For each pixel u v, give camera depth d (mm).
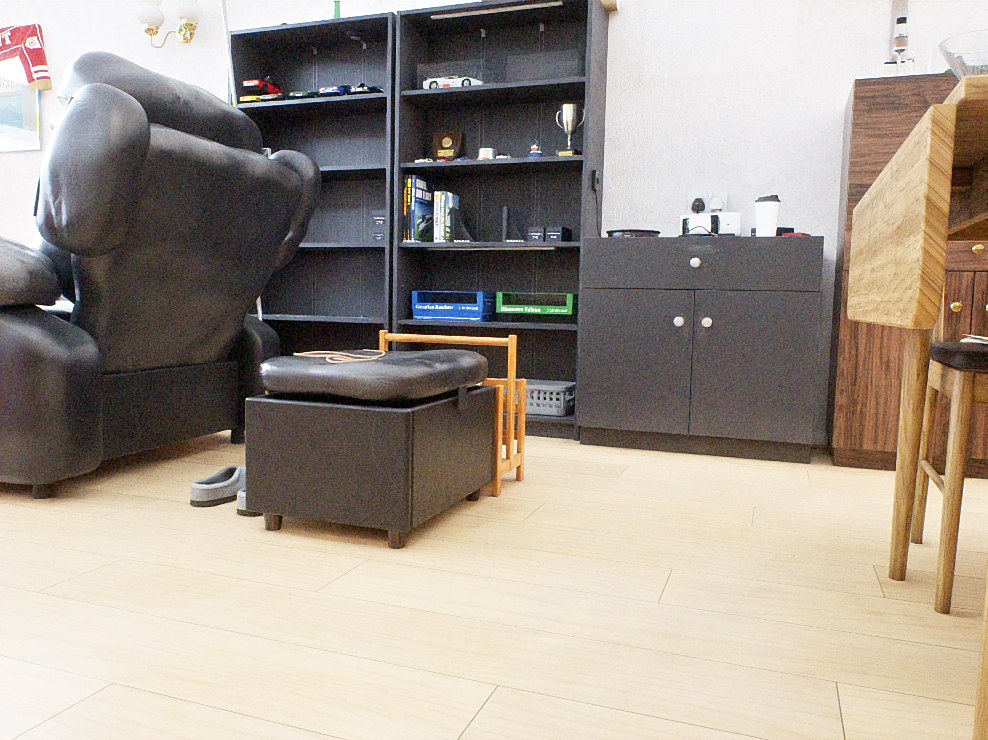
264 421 1677
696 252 2644
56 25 4061
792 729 959
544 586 1425
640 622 1273
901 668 1130
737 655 1160
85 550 1565
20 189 4229
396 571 1486
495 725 952
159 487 2092
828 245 2867
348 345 3575
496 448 2060
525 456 2634
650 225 3084
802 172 2880
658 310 2701
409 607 1313
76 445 1884
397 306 3191
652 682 1071
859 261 1377
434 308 3211
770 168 2917
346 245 3257
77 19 4010
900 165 945
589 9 2830
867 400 2497
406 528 1579
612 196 3128
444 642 1181
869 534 1807
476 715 975
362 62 3448
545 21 3122
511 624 1253
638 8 3041
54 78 4091
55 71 4085
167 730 925
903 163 922
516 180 3243
